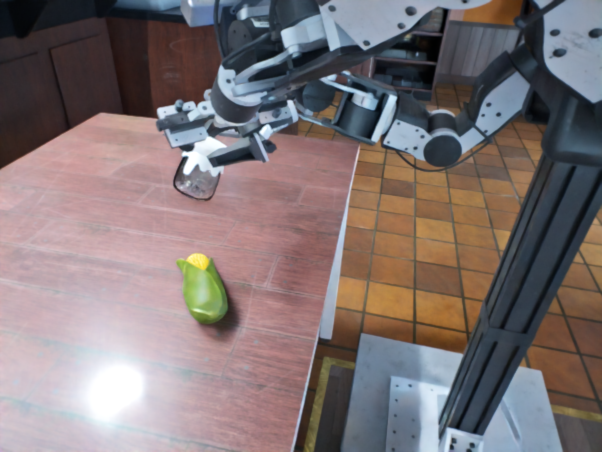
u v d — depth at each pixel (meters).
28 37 1.784
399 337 1.647
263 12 0.397
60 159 1.056
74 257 0.748
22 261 0.733
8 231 0.803
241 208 0.902
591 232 2.309
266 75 0.397
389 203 2.478
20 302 0.654
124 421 0.503
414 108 0.658
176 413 0.514
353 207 2.428
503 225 2.333
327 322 1.551
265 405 0.528
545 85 0.462
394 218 2.346
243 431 0.499
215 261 0.754
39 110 1.888
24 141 1.836
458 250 2.125
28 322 0.622
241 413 0.518
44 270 0.717
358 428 0.832
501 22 4.225
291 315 0.654
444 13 3.762
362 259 2.036
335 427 1.333
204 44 2.230
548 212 0.511
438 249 2.127
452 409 0.741
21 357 0.572
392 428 0.824
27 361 0.567
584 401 1.445
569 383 1.502
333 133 3.326
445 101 4.101
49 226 0.821
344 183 1.011
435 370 0.952
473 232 2.264
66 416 0.506
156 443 0.483
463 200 2.541
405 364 0.962
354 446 0.802
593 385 1.501
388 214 2.377
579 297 1.874
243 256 0.769
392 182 2.692
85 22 2.092
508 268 0.576
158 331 0.618
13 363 0.563
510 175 2.840
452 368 0.958
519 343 0.613
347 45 0.309
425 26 3.745
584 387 1.491
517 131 3.516
